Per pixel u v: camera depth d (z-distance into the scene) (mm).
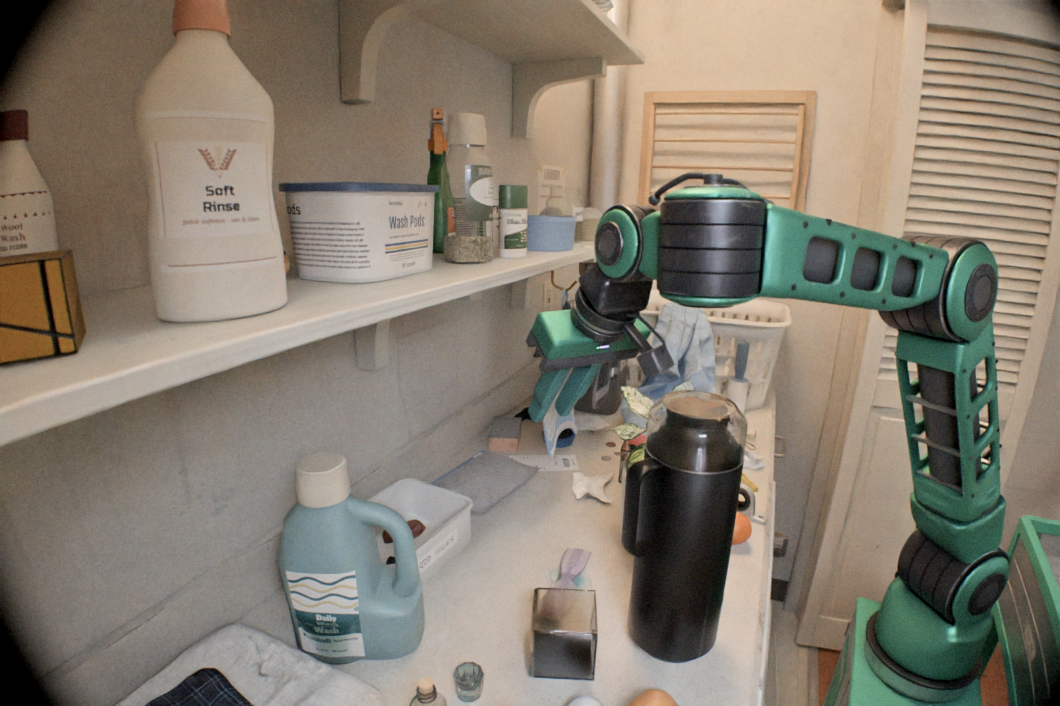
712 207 383
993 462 612
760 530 937
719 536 594
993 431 590
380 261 573
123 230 515
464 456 1182
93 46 447
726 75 1609
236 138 369
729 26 1567
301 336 398
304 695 542
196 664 560
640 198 1793
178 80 337
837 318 1661
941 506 640
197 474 634
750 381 1459
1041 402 1557
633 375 1588
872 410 1493
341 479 597
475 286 627
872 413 1495
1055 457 1563
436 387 1118
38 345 283
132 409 549
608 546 888
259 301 408
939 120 1248
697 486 571
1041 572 649
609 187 1733
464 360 1210
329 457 612
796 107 1555
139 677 550
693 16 1599
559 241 941
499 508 989
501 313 1349
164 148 345
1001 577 649
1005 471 1407
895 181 1316
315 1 691
